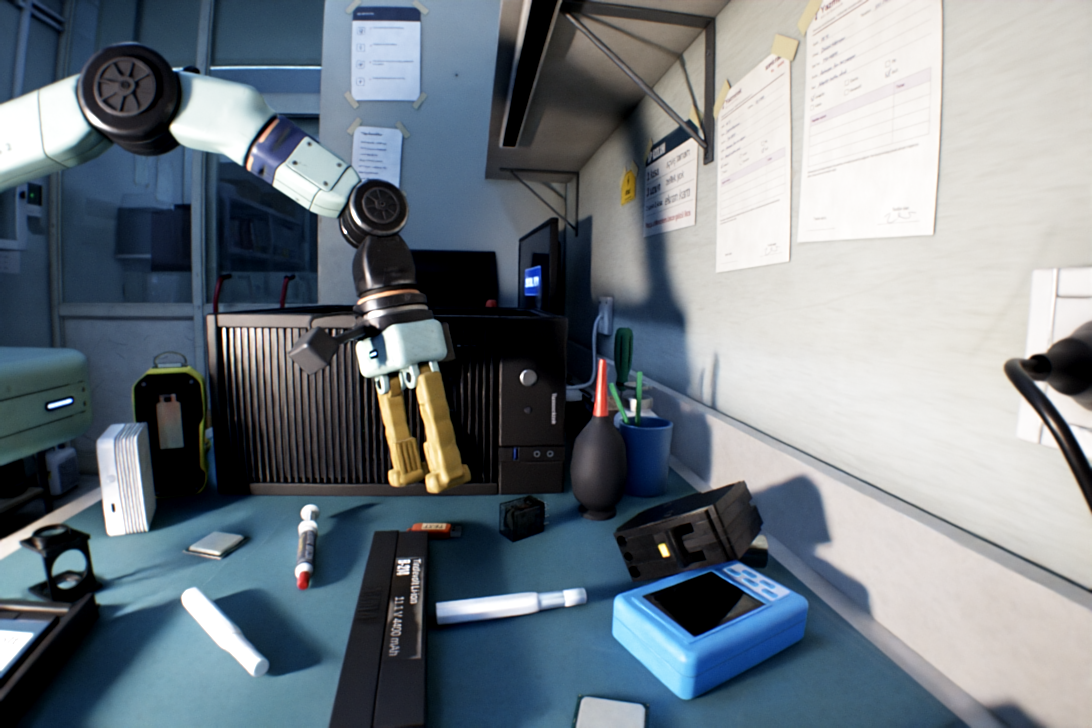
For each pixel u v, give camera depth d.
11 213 1.854
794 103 0.444
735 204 0.555
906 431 0.322
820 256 0.415
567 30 0.639
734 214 0.557
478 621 0.314
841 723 0.225
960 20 0.267
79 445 2.592
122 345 2.584
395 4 1.473
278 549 0.390
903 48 0.313
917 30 0.299
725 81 0.569
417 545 0.377
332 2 1.445
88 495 0.458
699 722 0.232
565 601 0.326
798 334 0.446
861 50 0.353
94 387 2.579
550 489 0.531
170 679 0.236
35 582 0.297
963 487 0.276
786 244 0.461
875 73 0.341
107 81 0.309
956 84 0.276
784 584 0.358
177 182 3.762
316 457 0.500
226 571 0.350
